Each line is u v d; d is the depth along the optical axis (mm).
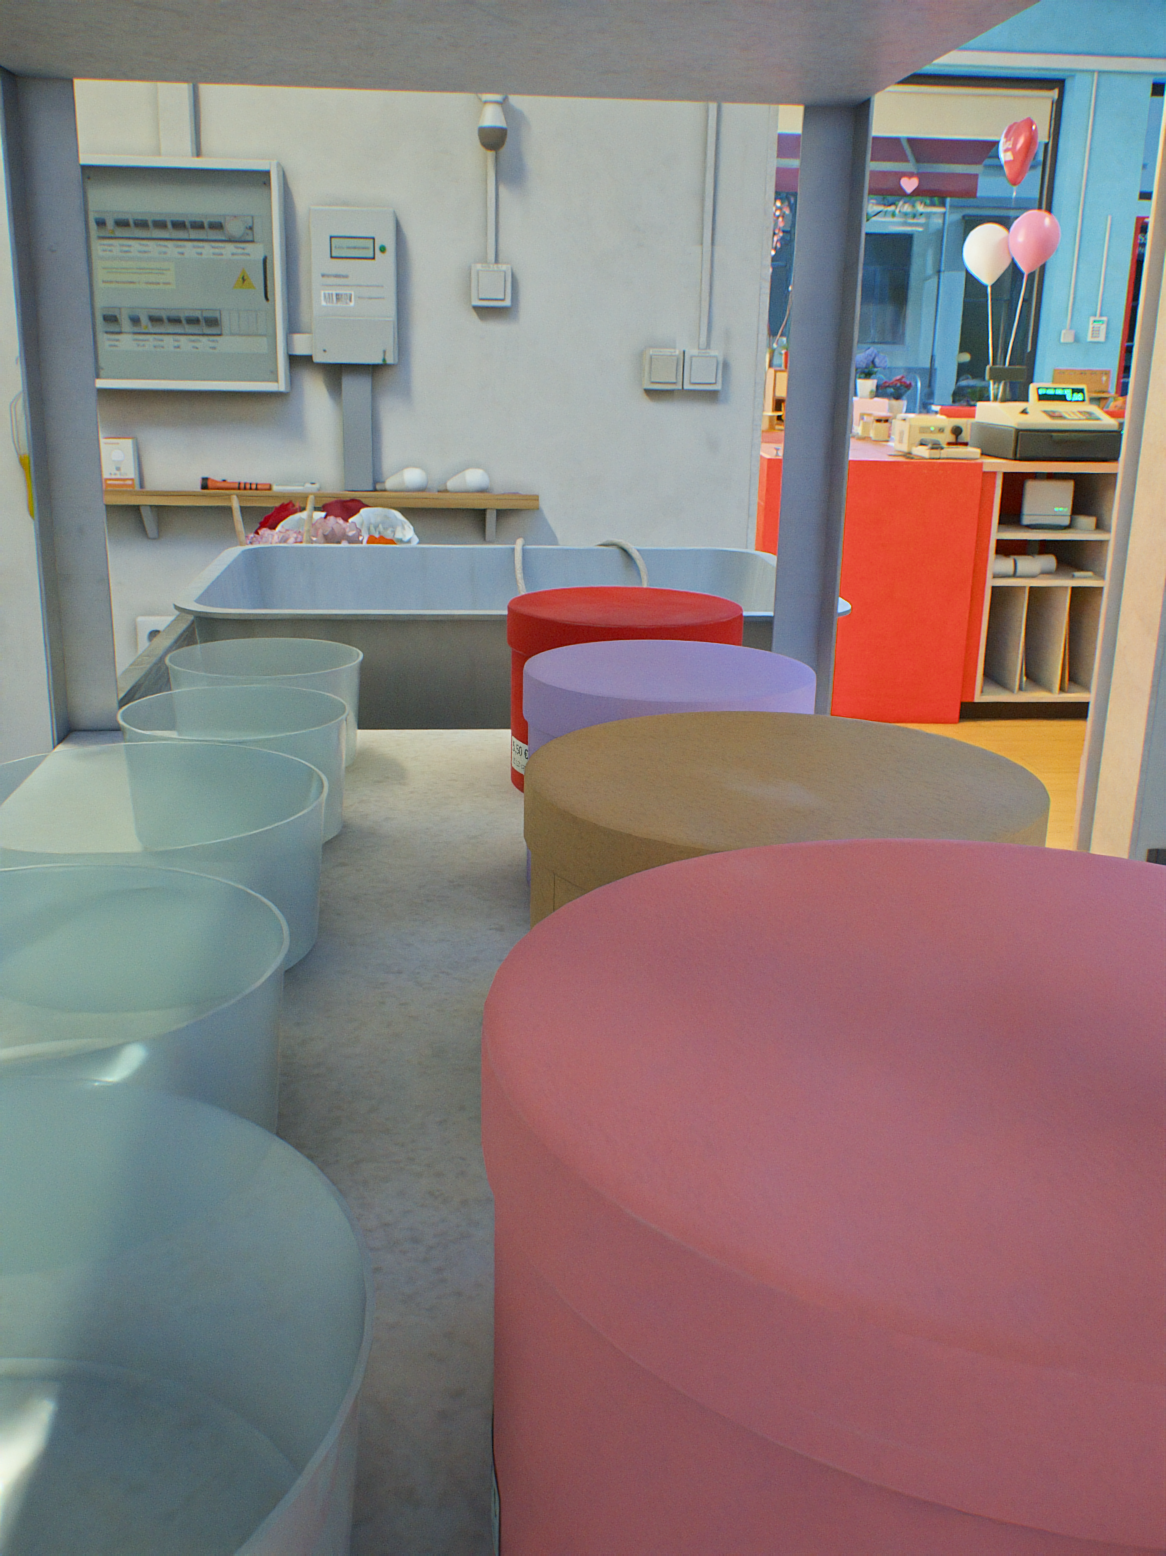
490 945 629
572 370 3127
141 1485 329
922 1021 281
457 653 1022
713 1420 216
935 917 333
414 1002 573
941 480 4895
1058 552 5515
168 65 797
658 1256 214
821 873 360
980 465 4883
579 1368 240
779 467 4877
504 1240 270
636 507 3222
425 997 578
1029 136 8044
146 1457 337
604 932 321
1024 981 300
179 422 3085
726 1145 236
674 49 725
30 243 871
